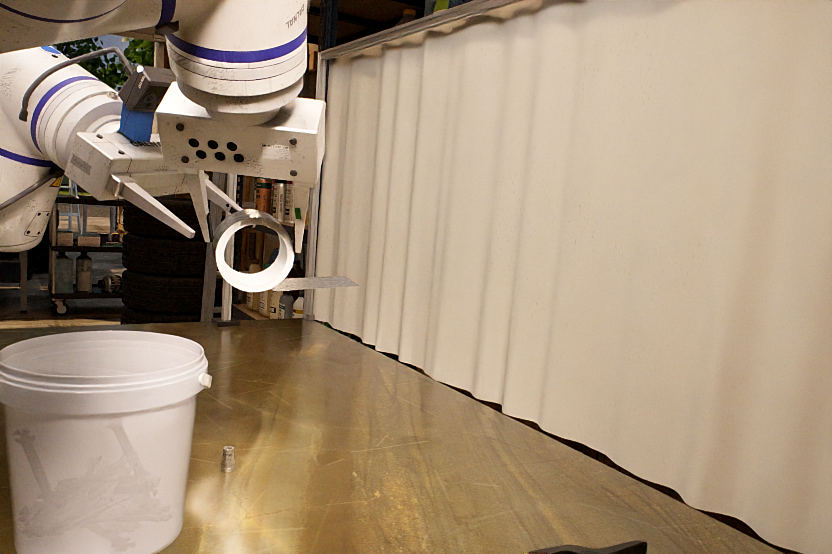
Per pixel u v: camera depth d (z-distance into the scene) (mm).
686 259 897
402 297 1543
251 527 736
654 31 951
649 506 866
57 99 672
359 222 1719
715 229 864
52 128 670
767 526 796
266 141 525
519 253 1169
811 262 752
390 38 1517
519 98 1185
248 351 1495
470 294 1306
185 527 726
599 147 1027
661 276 926
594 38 1034
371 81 1659
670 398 922
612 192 1016
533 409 1165
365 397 1229
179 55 459
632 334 977
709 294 869
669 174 918
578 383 1073
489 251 1250
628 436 979
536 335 1153
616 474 962
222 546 694
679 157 901
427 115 1425
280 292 2730
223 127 518
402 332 1502
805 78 774
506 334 1232
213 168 546
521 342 1166
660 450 935
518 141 1192
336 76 1808
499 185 1223
